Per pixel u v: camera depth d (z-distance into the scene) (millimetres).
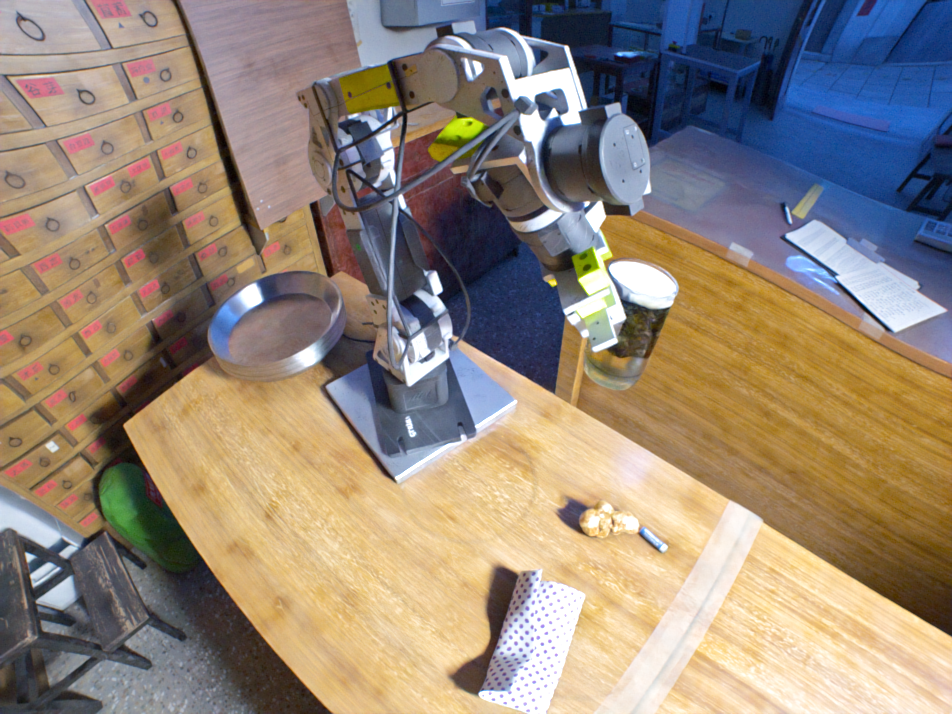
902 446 792
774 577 538
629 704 453
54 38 736
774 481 1114
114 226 974
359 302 933
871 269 830
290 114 1128
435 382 684
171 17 841
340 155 470
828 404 887
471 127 354
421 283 598
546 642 503
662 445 1348
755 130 4275
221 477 671
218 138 1094
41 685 1112
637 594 546
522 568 580
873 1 7668
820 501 1029
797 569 540
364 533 615
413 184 314
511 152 318
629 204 305
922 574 908
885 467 843
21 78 726
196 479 667
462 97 309
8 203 786
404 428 696
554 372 1977
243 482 666
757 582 537
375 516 632
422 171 1716
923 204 3260
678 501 630
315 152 482
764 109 4968
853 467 908
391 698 470
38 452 1028
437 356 684
